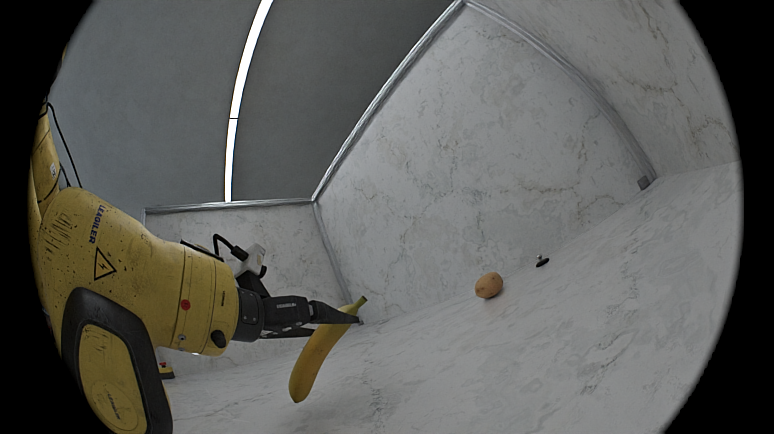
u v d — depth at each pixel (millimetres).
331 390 262
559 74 441
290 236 1341
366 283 1185
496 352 192
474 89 664
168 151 1115
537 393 90
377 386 235
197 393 271
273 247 1232
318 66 1256
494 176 651
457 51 684
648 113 174
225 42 786
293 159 1970
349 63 1333
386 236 1041
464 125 712
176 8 407
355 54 1283
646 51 83
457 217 762
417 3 1036
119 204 1041
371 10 1009
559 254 436
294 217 1431
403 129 921
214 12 587
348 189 1253
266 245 1211
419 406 150
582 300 169
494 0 429
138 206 1248
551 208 521
